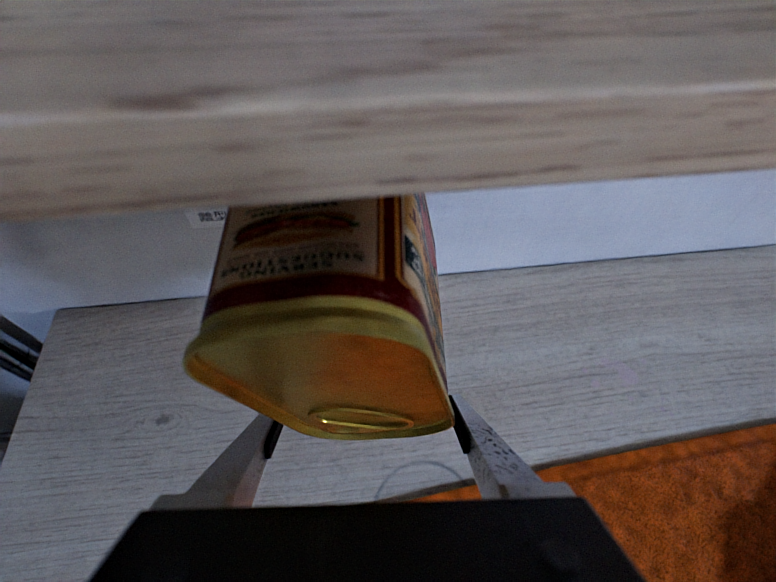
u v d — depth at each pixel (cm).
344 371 10.3
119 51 5.9
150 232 29.6
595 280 39.1
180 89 5.5
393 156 6.3
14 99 5.2
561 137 6.4
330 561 6.7
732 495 28.8
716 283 39.5
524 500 8.2
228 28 6.4
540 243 37.2
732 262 41.0
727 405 32.9
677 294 38.6
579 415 32.0
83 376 32.2
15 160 5.5
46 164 5.6
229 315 8.4
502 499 8.2
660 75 6.1
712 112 6.4
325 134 5.8
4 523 26.7
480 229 34.4
